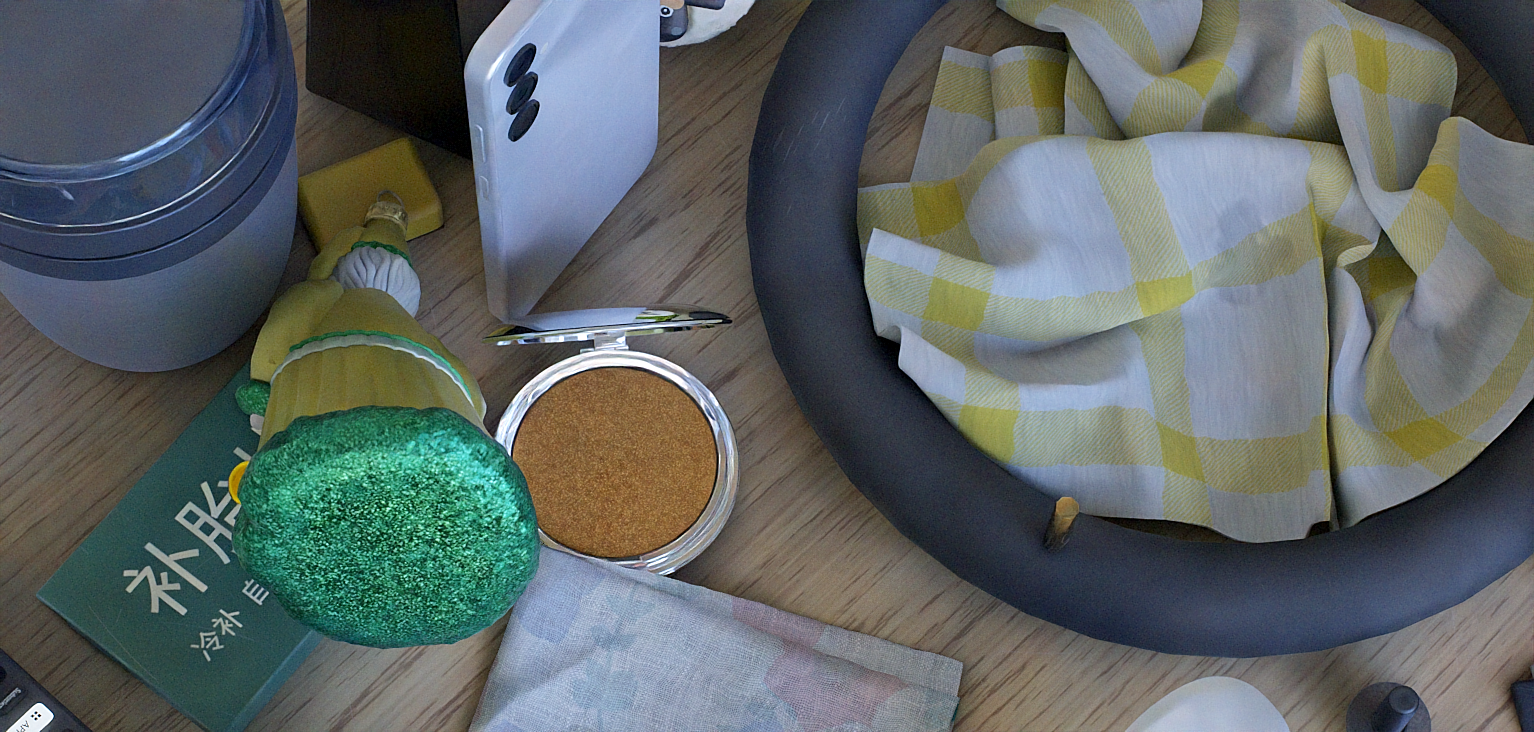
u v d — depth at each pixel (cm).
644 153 96.7
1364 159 95.0
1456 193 96.2
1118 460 93.2
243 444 91.6
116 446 93.9
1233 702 74.3
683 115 99.0
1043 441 92.9
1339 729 91.8
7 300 95.7
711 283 96.7
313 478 80.7
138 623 89.3
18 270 85.1
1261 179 95.5
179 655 89.0
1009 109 97.7
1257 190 95.9
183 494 90.9
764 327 96.2
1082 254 95.2
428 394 83.6
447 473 80.9
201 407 94.5
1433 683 92.4
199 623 89.4
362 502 81.3
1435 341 96.0
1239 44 98.3
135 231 81.7
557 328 87.7
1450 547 90.6
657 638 91.4
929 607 92.8
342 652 91.6
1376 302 96.5
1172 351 96.0
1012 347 95.4
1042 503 91.0
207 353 92.6
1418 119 98.8
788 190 94.4
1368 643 92.9
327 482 80.8
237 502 85.9
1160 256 94.7
